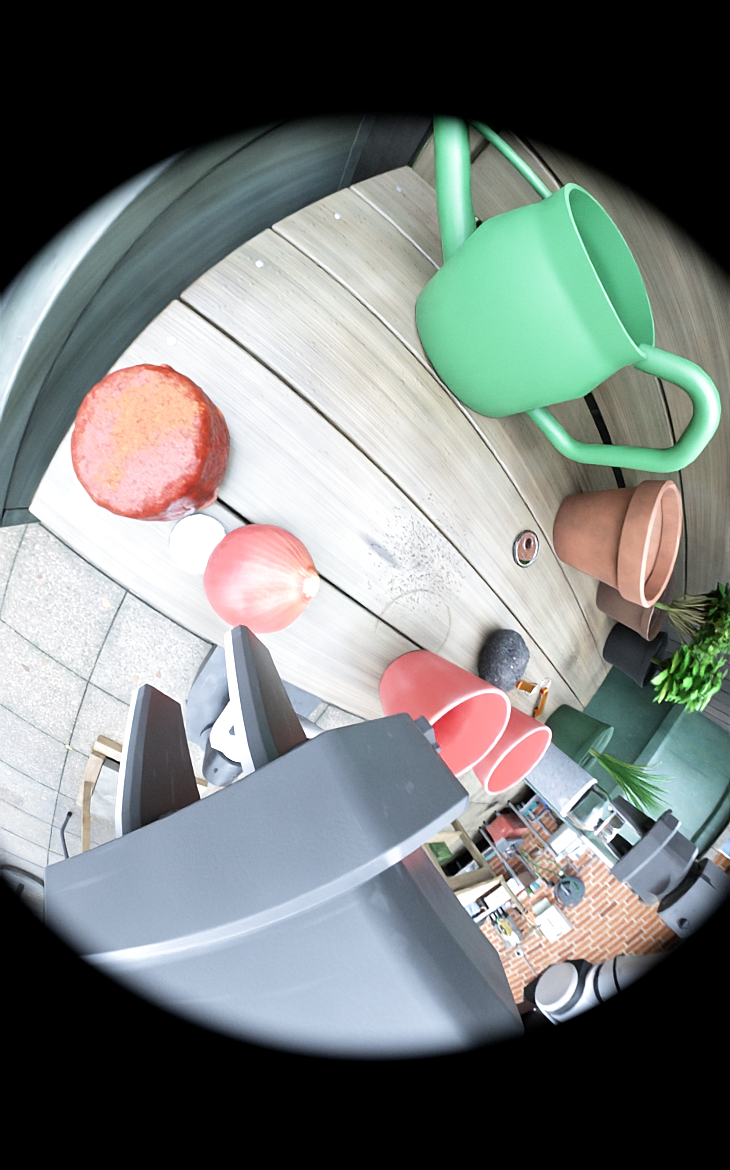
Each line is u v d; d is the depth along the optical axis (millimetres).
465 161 67
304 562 152
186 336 135
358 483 213
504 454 253
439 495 241
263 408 172
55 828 835
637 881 156
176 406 108
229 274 127
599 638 448
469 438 235
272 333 156
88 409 90
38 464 142
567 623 379
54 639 722
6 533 555
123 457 104
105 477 103
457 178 78
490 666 287
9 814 682
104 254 67
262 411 173
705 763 344
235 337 148
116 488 107
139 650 877
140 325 146
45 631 699
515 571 302
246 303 141
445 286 137
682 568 362
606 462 177
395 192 131
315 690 252
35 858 783
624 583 221
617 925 1128
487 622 307
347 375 184
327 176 124
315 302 157
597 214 63
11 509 134
